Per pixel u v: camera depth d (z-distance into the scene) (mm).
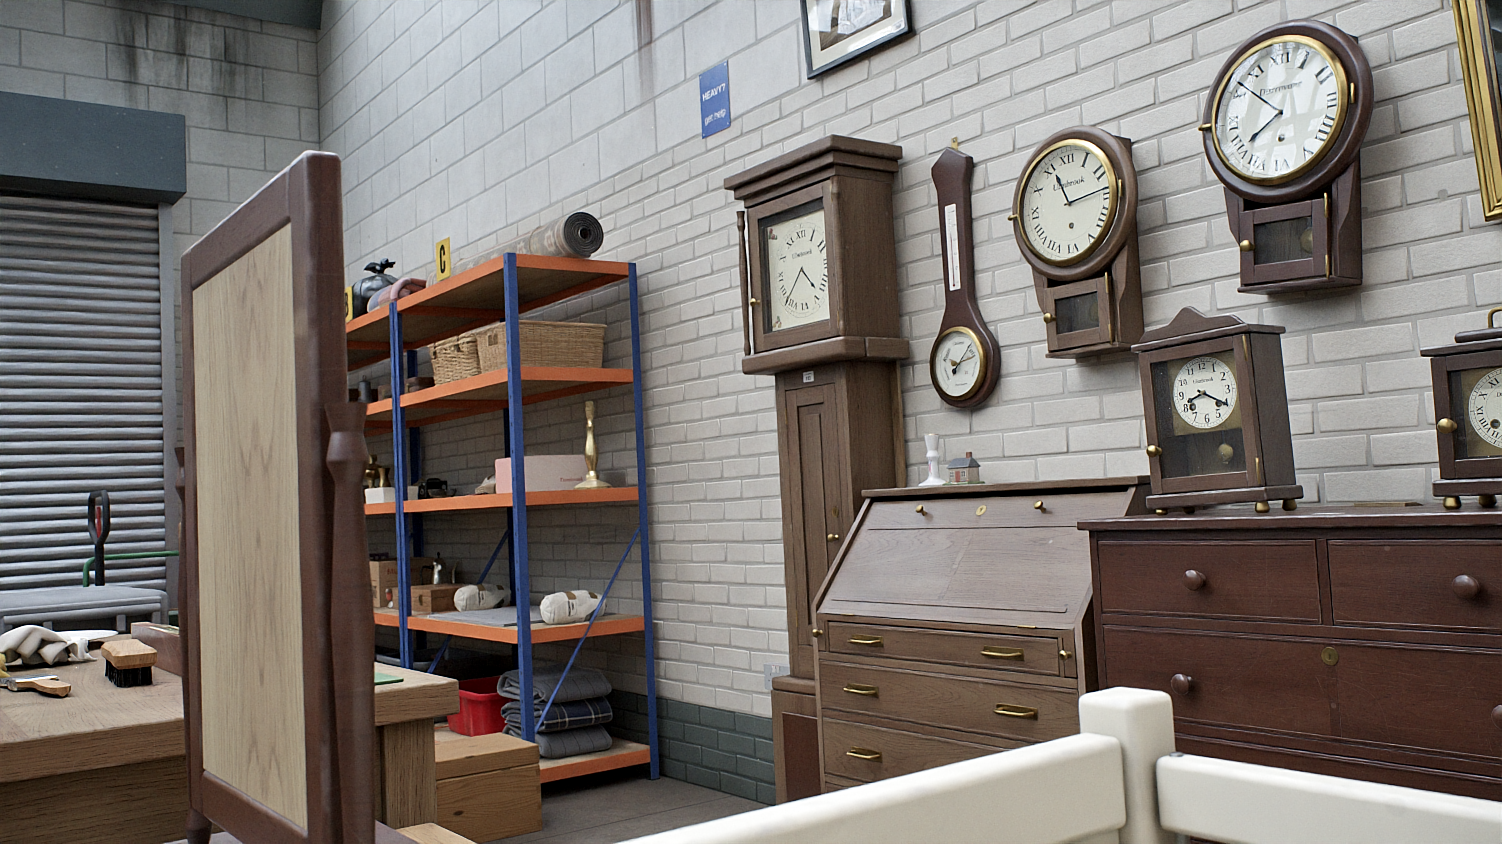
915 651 3006
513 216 5871
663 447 4818
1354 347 2629
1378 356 2590
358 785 658
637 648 4976
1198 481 2493
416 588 5718
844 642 3217
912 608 3041
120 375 7328
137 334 7392
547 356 4793
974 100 3501
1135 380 3073
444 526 6545
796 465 3811
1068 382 3238
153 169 7175
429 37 6687
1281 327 2468
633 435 4995
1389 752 2071
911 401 3709
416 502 5303
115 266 7352
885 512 3385
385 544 7250
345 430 670
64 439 7127
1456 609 1985
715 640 4538
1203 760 674
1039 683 2697
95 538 4849
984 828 621
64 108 6927
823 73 4002
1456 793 1986
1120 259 2985
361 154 7552
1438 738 2008
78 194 7198
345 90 7785
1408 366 2539
